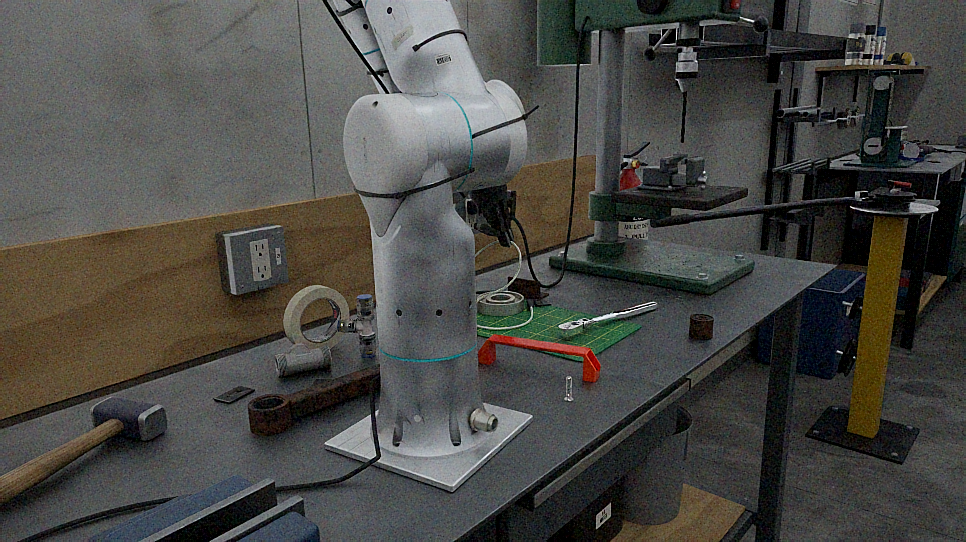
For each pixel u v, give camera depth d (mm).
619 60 1601
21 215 967
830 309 3091
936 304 4176
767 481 1825
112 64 1024
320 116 1310
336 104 1334
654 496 1777
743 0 2706
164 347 1133
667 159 1547
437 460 814
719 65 2635
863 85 4246
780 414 1762
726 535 1781
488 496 757
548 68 1827
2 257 944
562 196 1942
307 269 1322
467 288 809
